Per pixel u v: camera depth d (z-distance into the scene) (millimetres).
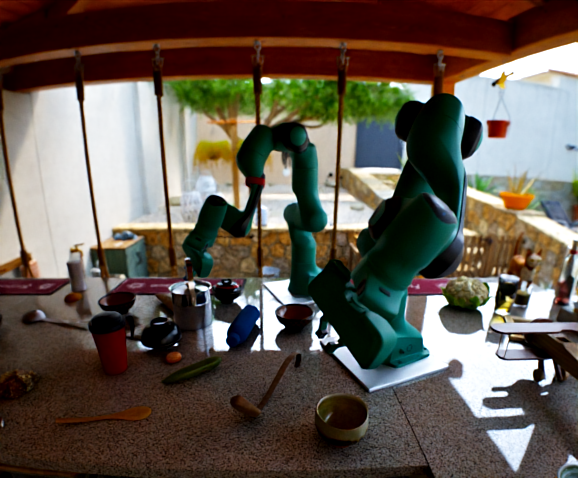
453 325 1284
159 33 1501
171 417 815
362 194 6483
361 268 565
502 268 4330
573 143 8586
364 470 684
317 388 929
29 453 679
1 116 1647
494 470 661
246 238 4205
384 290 530
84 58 2280
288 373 992
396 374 972
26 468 779
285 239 4213
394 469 686
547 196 8810
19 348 1081
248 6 1474
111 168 4051
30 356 1040
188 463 688
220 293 1404
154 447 725
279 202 6268
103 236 3905
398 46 1597
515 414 816
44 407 822
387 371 986
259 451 724
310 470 680
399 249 517
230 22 1496
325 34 1524
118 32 1490
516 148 8648
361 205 5568
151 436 755
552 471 643
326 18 1499
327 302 641
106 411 824
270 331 1230
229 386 933
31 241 2662
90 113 3491
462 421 803
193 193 4363
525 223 4187
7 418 771
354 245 4054
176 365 1024
